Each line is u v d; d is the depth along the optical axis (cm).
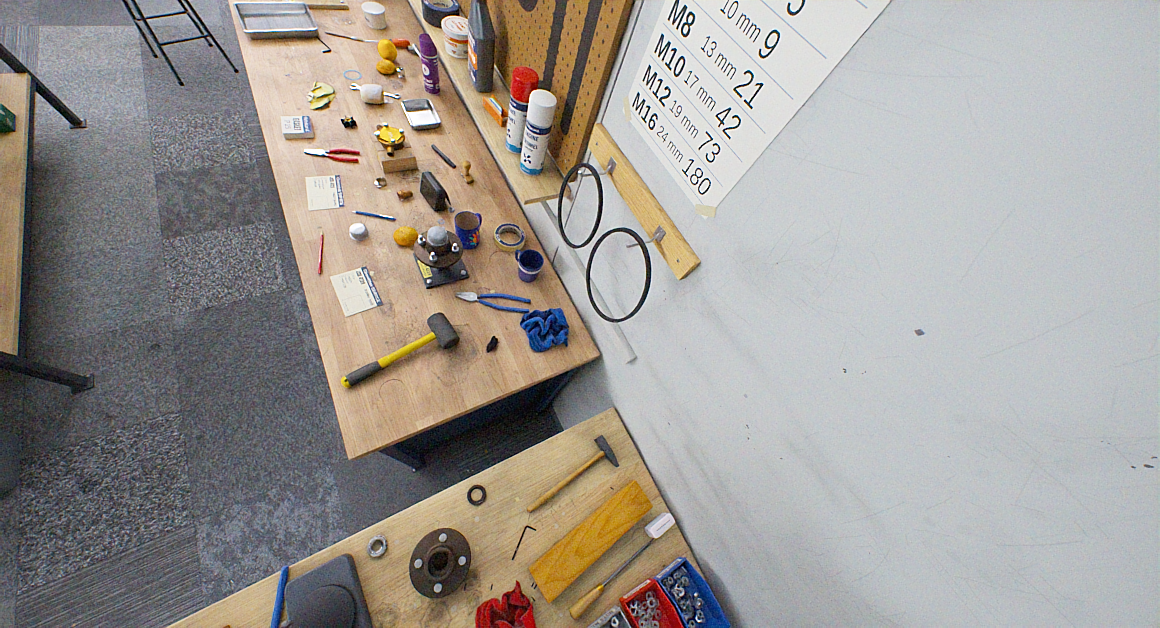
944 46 32.9
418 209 123.5
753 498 74.7
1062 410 33.7
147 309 172.3
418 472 166.8
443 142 140.4
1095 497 33.6
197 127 224.2
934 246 37.9
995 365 36.7
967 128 33.3
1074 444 33.7
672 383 86.9
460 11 127.3
